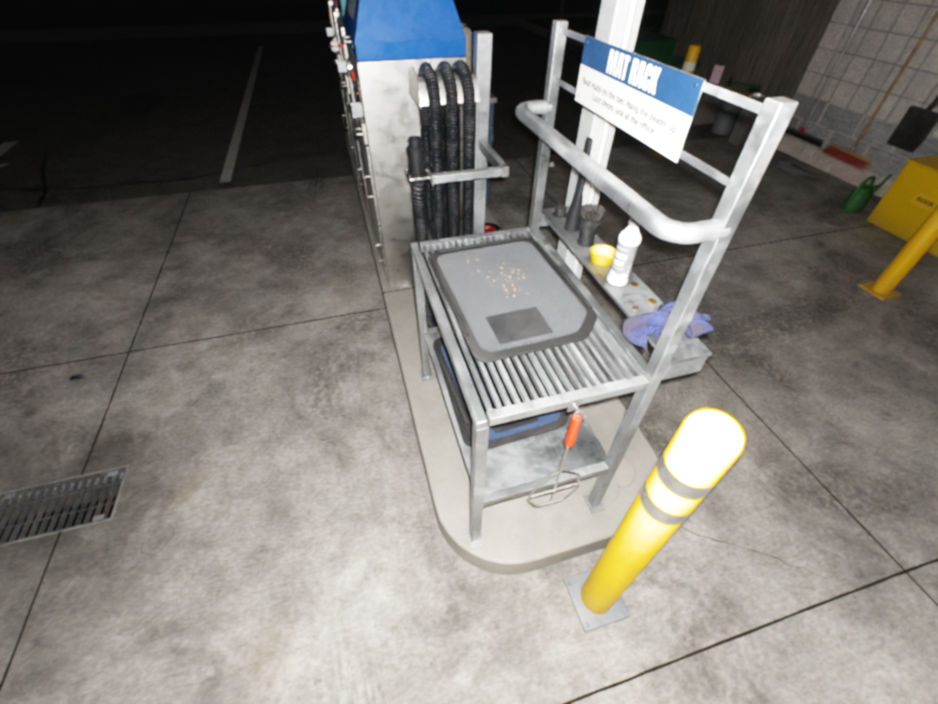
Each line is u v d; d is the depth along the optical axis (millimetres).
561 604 1570
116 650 1459
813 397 2280
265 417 2155
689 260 3214
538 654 1462
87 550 1693
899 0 3621
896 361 2477
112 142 4824
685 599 1586
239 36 9448
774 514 1820
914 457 2025
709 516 1811
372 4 1797
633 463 1853
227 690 1385
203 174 4232
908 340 2606
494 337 1284
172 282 2955
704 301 2861
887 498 1877
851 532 1769
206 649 1463
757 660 1455
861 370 2424
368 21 1816
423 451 1888
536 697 1380
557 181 4195
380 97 1998
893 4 3665
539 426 1596
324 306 2785
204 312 2730
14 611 1540
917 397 2287
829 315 2769
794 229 3564
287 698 1372
